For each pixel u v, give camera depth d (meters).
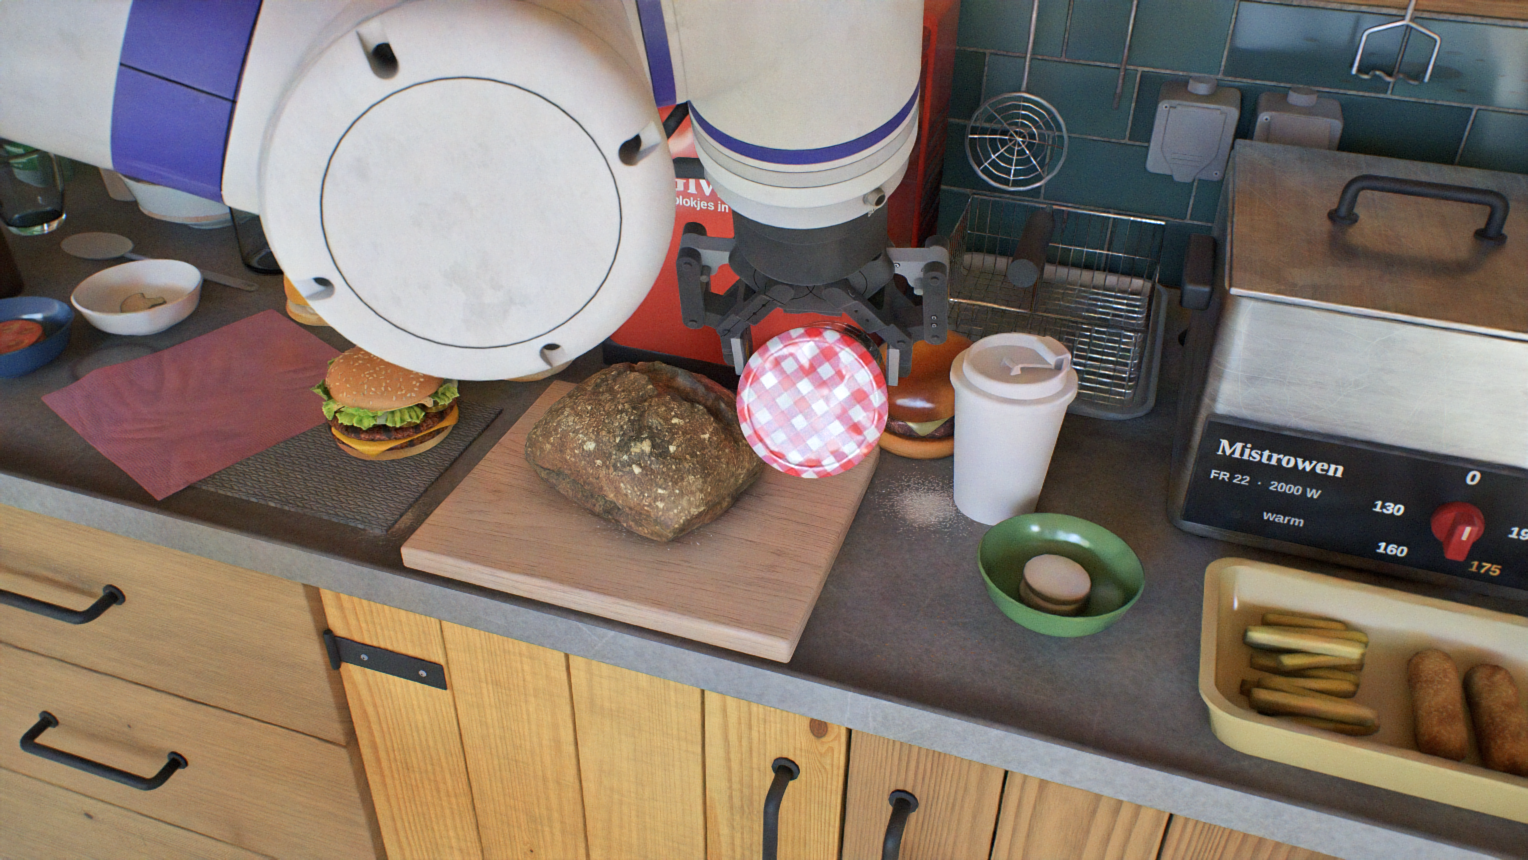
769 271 0.571
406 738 1.043
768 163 0.490
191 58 0.281
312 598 0.988
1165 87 1.159
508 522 0.903
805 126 0.470
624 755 0.957
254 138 0.291
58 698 1.203
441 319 0.302
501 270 0.297
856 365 0.666
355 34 0.266
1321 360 0.809
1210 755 0.754
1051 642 0.835
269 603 1.000
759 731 0.889
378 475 0.975
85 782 1.282
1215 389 0.847
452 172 0.281
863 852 0.925
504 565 0.862
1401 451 0.818
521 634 0.877
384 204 0.283
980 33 1.208
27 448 1.005
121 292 1.195
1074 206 1.275
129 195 1.418
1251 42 1.132
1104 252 1.244
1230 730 0.739
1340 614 0.827
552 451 0.899
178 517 0.936
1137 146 1.217
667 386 0.916
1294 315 0.798
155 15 0.276
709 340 1.054
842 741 0.866
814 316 1.006
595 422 0.885
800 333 0.668
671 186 0.300
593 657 0.865
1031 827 0.850
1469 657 0.810
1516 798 0.695
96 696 1.176
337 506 0.940
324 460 0.990
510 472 0.955
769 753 0.899
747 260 0.581
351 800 1.126
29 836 1.401
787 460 0.681
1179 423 0.983
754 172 0.497
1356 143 1.149
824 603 0.864
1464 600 0.879
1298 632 0.801
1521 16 1.062
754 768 0.914
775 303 0.619
